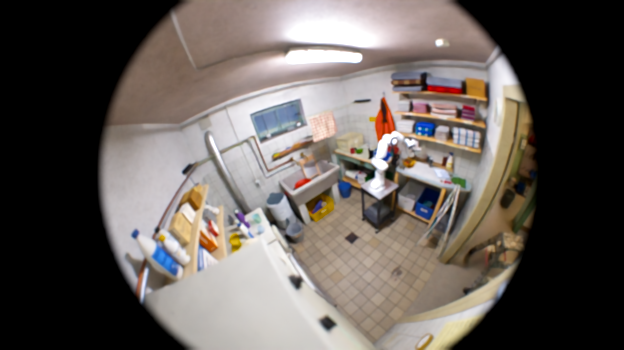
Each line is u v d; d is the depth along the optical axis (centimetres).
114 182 18.2
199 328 10.9
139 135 43.4
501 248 44.0
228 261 29.1
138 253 20.4
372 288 127.9
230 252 109.2
